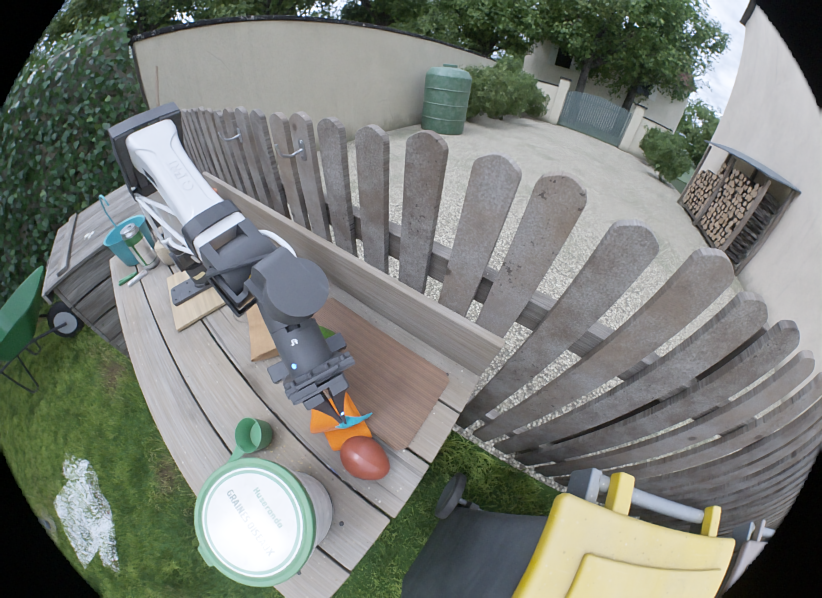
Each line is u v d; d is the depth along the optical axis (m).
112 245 0.471
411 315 0.448
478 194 0.348
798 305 0.950
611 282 0.298
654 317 0.279
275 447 0.324
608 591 0.117
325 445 0.338
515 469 0.935
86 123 0.951
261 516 0.164
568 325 0.385
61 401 0.680
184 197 0.208
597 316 0.341
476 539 0.393
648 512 0.571
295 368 0.247
